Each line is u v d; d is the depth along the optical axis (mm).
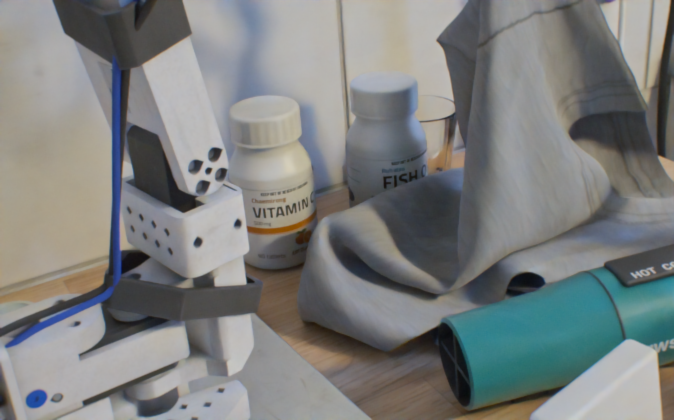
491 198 494
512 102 493
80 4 328
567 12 503
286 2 598
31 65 530
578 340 422
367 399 455
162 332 387
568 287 437
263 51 602
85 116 558
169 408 434
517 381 420
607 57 515
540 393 445
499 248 502
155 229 383
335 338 503
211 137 363
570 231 581
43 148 552
